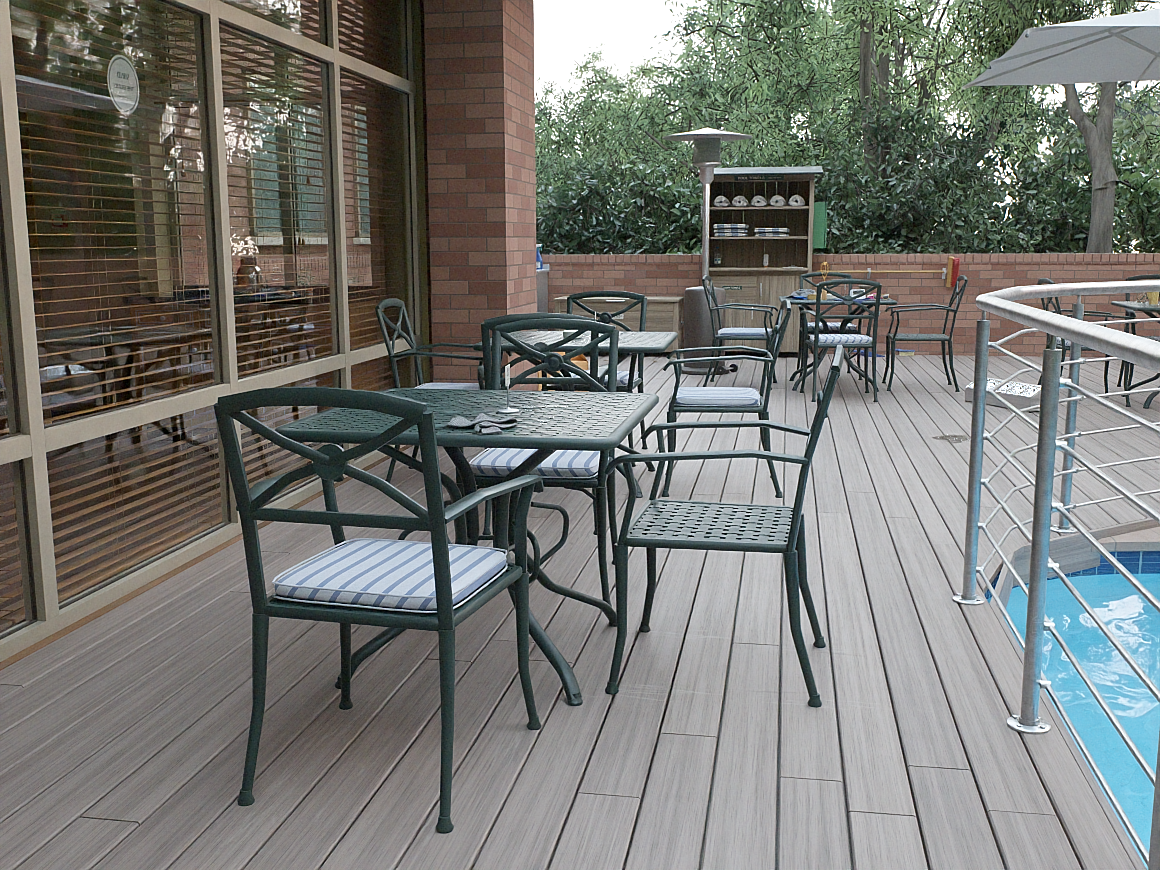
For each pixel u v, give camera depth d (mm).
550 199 19338
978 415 3791
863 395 9108
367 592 2466
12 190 3375
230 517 4824
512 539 3405
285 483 2384
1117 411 2302
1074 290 4630
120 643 3532
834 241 15146
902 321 12279
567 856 2298
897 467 6219
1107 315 8329
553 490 5682
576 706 3039
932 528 4900
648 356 12267
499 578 2704
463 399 3541
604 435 2870
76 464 3966
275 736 2863
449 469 6214
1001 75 9349
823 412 2908
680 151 25334
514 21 6930
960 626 3656
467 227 6891
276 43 5139
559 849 2325
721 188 12348
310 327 6764
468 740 2833
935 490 5642
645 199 18740
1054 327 2624
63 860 2291
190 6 4346
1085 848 2318
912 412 8199
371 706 3044
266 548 4624
